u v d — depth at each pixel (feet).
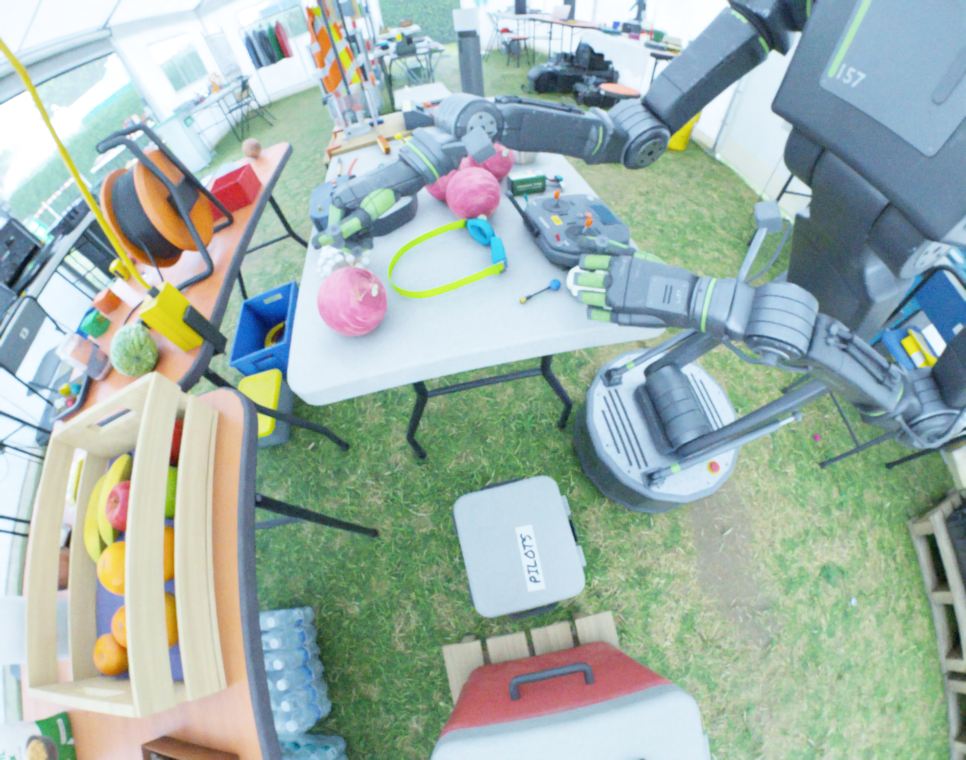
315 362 1.434
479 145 0.772
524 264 1.567
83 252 5.099
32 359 4.232
